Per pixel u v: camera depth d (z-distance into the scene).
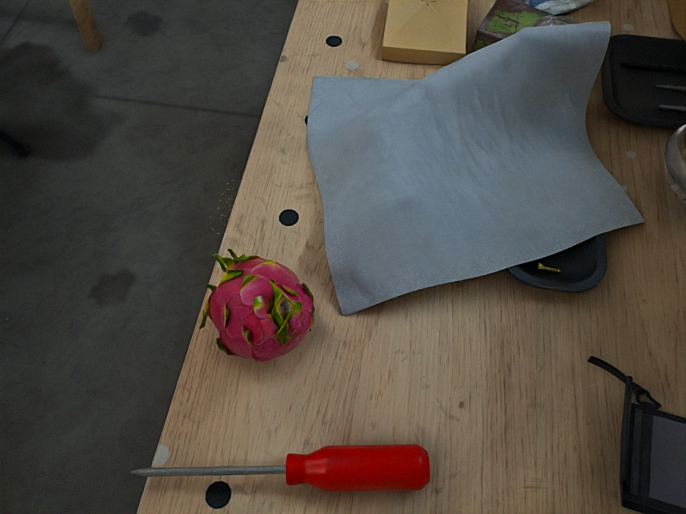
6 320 1.403
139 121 1.726
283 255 0.492
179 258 1.495
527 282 0.462
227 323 0.385
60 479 1.224
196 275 1.471
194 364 0.443
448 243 0.460
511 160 0.517
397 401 0.431
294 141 0.555
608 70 0.585
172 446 0.413
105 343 1.377
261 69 1.841
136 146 1.678
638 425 0.419
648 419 0.421
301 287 0.400
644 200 0.525
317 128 0.559
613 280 0.484
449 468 0.408
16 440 1.263
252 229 0.505
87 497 1.207
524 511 0.394
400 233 0.451
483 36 0.598
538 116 0.523
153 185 1.610
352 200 0.476
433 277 0.454
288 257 0.491
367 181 0.473
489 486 0.402
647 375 0.443
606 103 0.565
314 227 0.507
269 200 0.520
